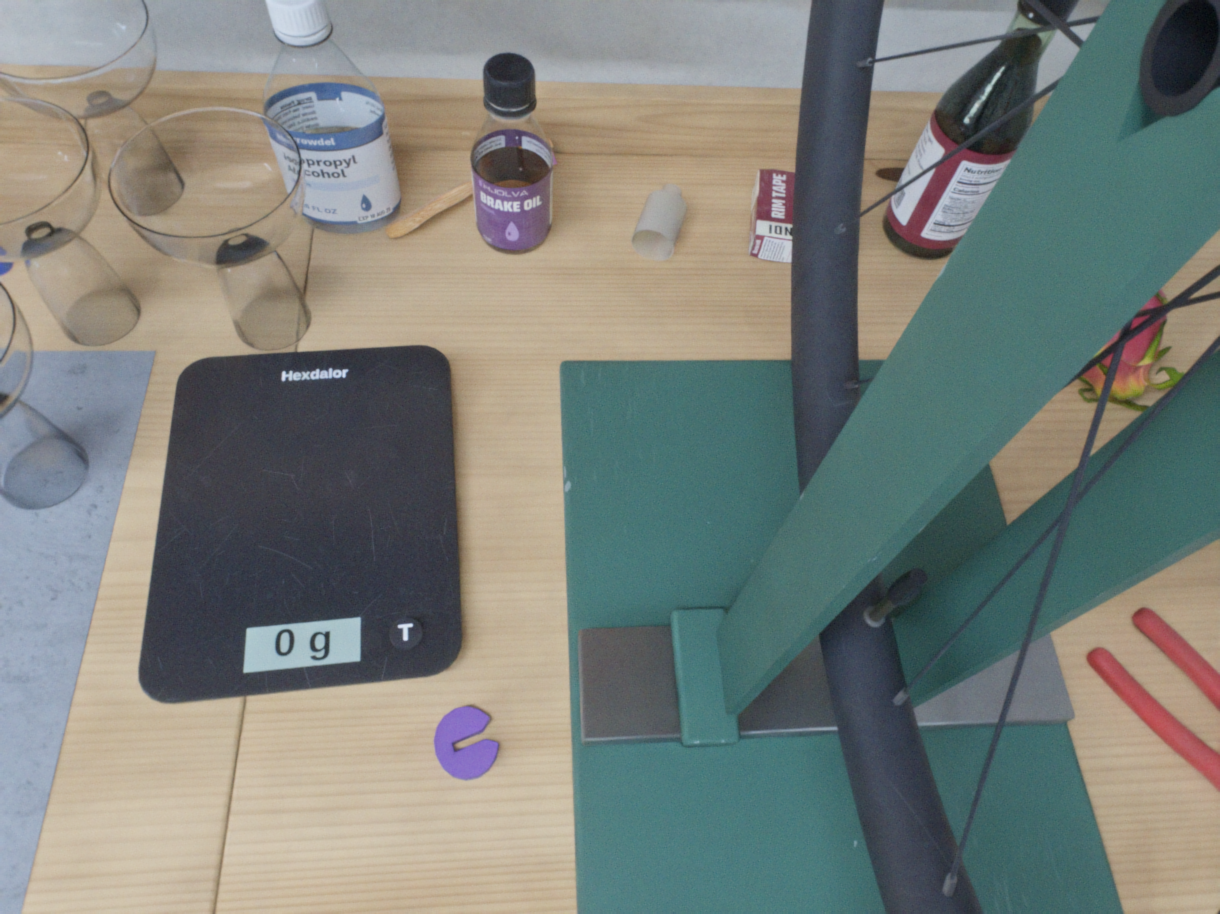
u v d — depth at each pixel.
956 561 0.526
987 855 0.446
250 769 0.451
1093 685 0.509
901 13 0.617
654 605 0.497
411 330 0.594
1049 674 0.479
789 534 0.330
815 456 0.418
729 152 0.696
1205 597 0.543
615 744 0.456
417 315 0.600
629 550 0.513
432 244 0.632
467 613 0.501
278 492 0.508
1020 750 0.474
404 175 0.663
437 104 0.639
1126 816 0.475
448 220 0.644
